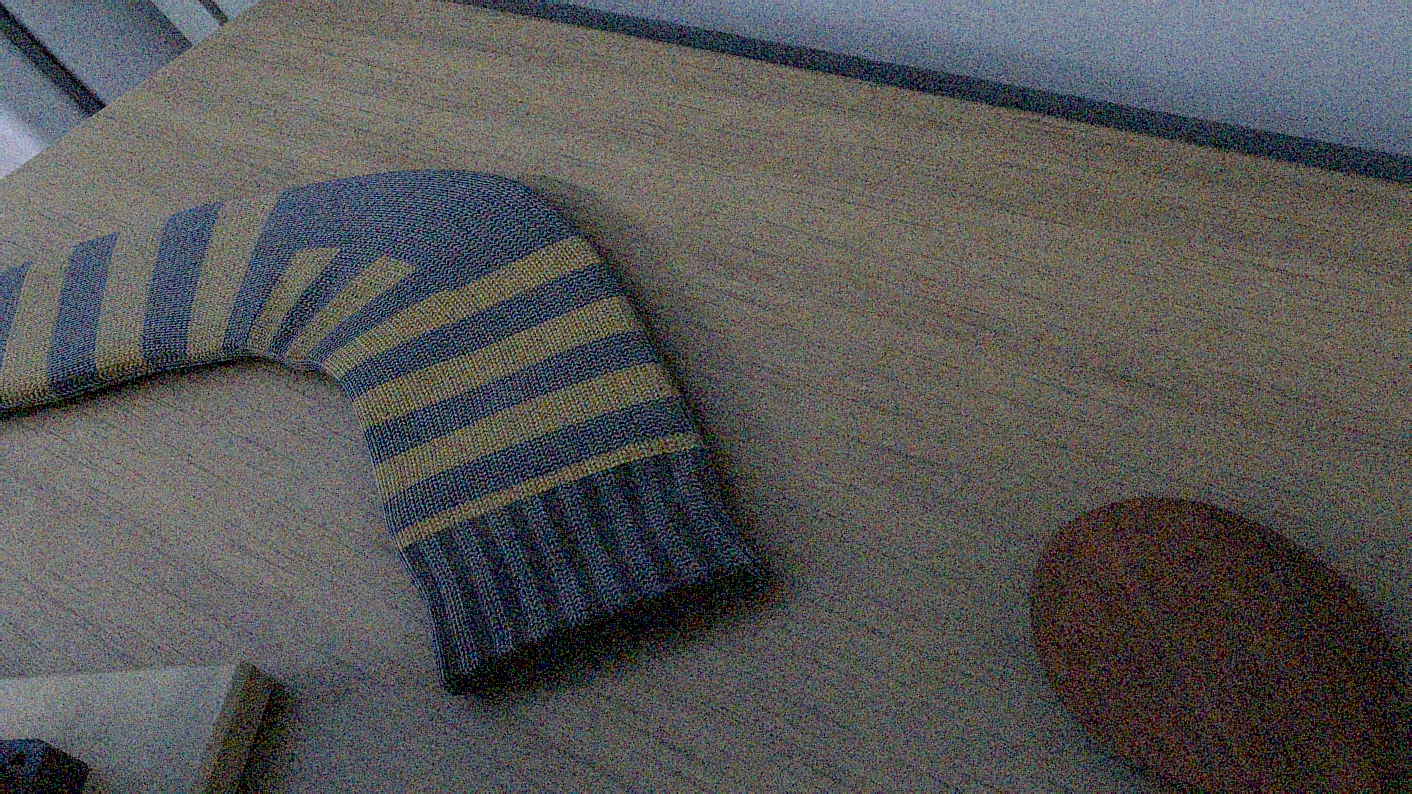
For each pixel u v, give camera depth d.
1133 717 0.205
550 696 0.254
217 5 1.127
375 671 0.269
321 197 0.359
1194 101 0.322
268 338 0.332
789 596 0.254
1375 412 0.244
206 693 0.265
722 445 0.281
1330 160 0.314
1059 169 0.303
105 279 0.361
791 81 0.349
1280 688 0.198
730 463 0.277
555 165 0.355
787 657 0.246
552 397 0.289
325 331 0.325
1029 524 0.249
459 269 0.324
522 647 0.252
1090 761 0.219
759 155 0.335
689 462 0.271
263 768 0.262
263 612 0.287
